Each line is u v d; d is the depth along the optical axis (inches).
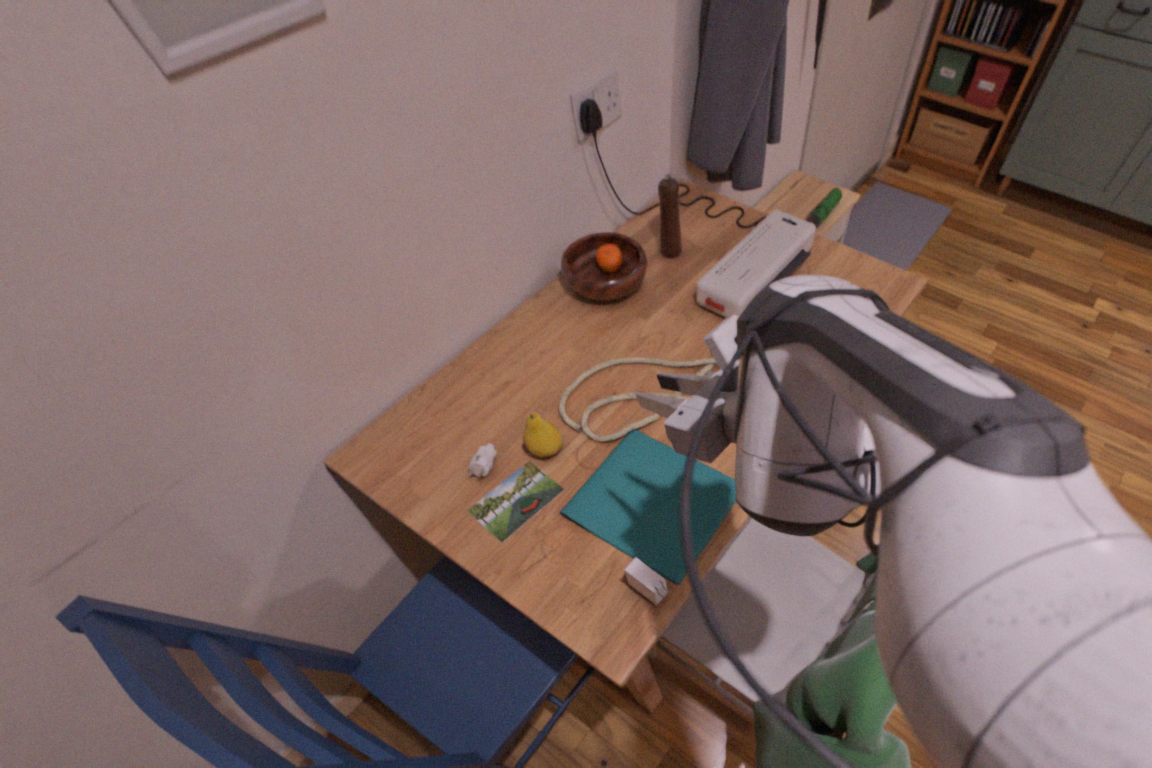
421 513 36.65
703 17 46.46
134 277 25.95
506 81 36.04
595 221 50.04
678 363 42.87
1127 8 76.07
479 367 43.12
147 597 34.39
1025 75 98.20
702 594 7.10
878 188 105.18
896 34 82.98
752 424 13.76
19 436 25.56
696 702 58.71
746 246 46.61
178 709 23.13
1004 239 98.06
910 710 7.53
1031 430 7.06
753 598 45.67
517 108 37.71
